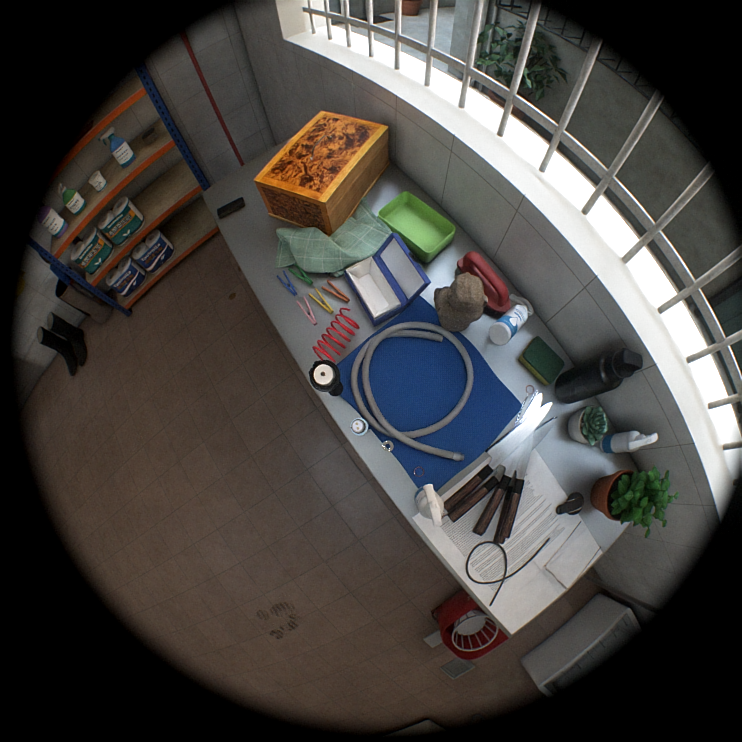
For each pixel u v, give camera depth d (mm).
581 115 1681
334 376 601
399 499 661
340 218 786
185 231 1733
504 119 558
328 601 1304
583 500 629
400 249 732
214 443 1510
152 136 1046
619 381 517
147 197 1408
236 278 1743
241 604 1279
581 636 1006
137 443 1498
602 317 561
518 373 727
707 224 1252
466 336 750
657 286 514
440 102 641
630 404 596
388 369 732
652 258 532
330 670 1173
